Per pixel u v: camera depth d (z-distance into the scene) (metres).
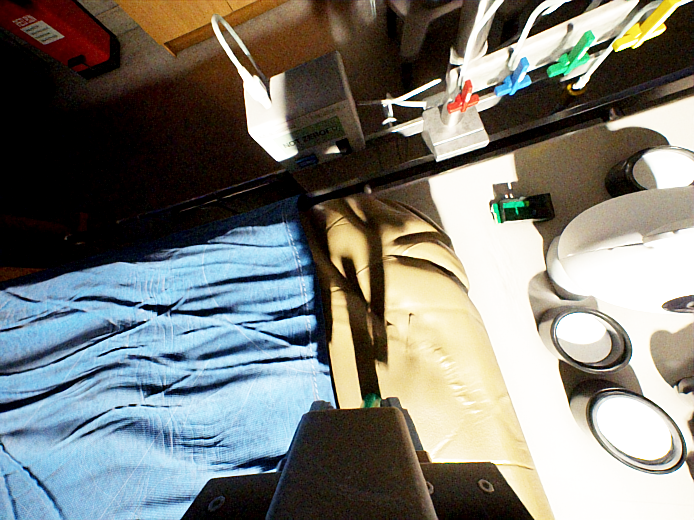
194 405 0.174
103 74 1.852
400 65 1.258
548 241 0.217
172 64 1.703
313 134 0.236
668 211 0.130
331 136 0.244
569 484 0.181
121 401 0.188
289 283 0.178
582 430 0.184
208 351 0.182
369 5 1.394
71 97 1.876
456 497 0.065
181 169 1.474
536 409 0.194
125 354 0.199
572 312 0.187
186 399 0.176
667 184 0.191
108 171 1.618
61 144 1.783
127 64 1.815
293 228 0.184
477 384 0.144
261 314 0.178
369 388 0.155
